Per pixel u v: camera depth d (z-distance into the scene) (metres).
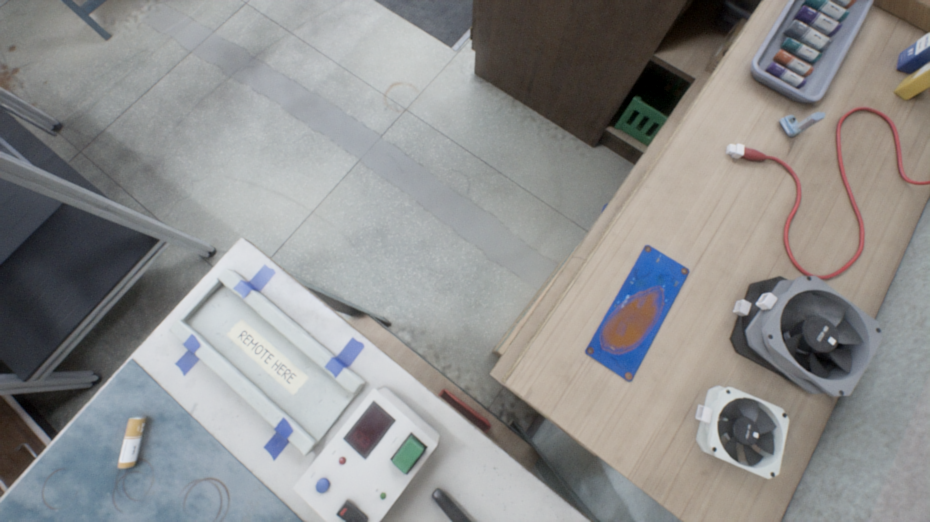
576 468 0.676
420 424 0.348
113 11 1.534
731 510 0.300
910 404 0.271
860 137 0.387
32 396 1.144
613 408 0.321
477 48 1.311
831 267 0.351
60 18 1.528
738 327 0.334
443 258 1.248
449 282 1.227
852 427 0.298
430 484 0.361
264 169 1.339
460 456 0.367
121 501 0.357
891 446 0.265
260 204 1.304
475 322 1.193
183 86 1.434
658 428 0.317
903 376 0.288
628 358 0.331
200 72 1.450
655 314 0.339
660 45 0.930
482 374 1.152
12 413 1.027
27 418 1.043
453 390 0.847
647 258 0.354
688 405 0.321
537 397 0.324
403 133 1.372
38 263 1.014
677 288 0.346
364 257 1.251
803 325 0.298
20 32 1.512
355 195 1.310
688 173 0.378
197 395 0.384
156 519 0.353
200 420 0.377
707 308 0.343
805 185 0.373
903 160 0.380
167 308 1.212
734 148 0.377
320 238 1.270
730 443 0.301
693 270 0.352
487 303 1.208
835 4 0.410
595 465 0.623
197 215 1.295
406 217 1.287
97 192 1.067
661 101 1.250
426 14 1.511
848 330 0.302
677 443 0.314
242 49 1.476
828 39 0.397
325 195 1.311
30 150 1.105
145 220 0.966
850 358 0.297
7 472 0.888
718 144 0.386
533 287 1.221
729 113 0.396
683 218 0.365
